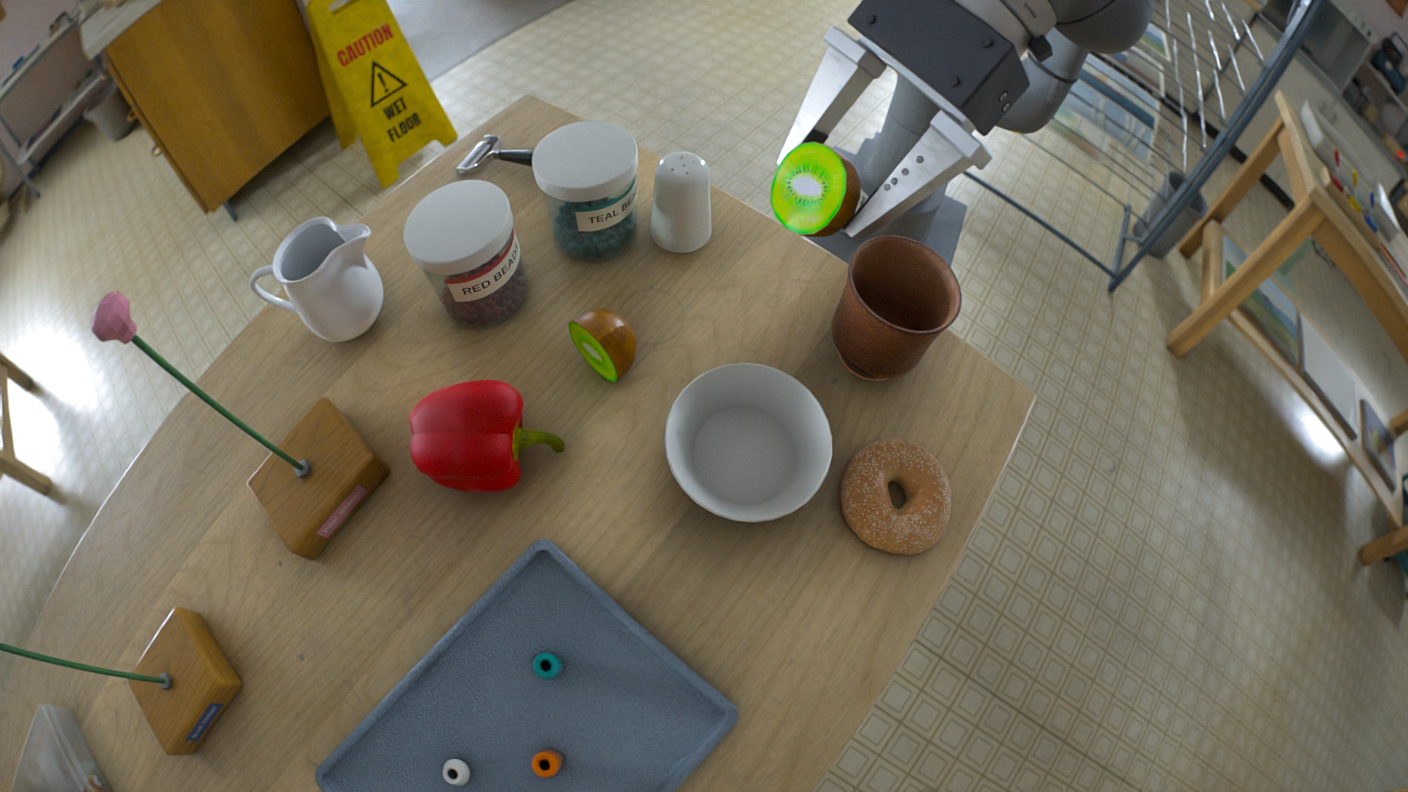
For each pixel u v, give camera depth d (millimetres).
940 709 983
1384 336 1580
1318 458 1235
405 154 1540
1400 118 1088
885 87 1839
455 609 367
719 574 385
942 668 1020
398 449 416
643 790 315
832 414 440
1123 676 987
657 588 380
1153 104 1222
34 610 876
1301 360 1147
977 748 942
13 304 1389
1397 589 970
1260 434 1271
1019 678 1004
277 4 1166
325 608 358
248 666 331
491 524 395
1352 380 1113
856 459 405
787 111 1731
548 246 505
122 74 857
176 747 267
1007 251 1507
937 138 271
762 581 384
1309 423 1298
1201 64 1744
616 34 1937
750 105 1738
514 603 366
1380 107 1193
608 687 345
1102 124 1289
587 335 408
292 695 326
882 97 1806
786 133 1678
